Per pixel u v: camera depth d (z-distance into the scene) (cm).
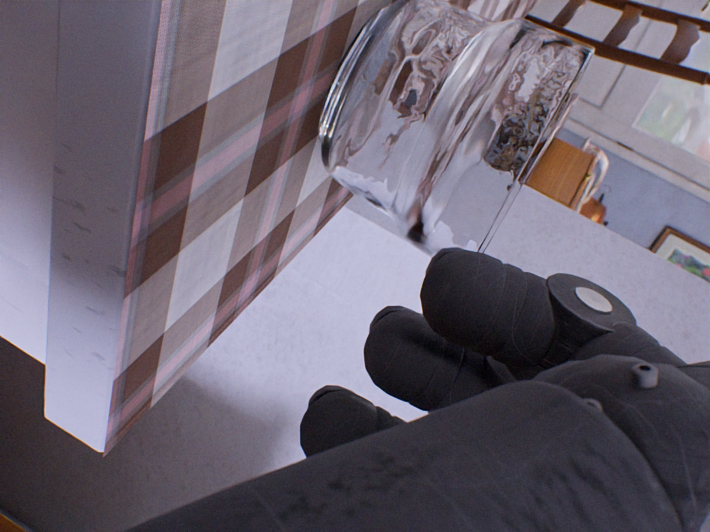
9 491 100.3
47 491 95.1
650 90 392.1
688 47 193.4
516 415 7.8
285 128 24.7
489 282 15.6
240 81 19.9
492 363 17.5
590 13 385.3
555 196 221.2
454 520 6.4
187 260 23.0
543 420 7.7
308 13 21.6
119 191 18.2
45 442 88.1
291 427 66.0
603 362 8.9
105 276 20.1
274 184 26.7
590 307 15.8
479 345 16.0
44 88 18.9
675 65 186.5
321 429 17.7
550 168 231.0
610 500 7.1
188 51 16.7
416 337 17.3
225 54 18.3
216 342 64.3
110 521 91.8
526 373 16.3
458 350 17.5
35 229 22.0
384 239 55.2
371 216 55.9
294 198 29.7
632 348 15.0
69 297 21.3
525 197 63.0
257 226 27.4
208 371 66.9
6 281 24.1
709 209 411.3
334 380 60.3
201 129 19.2
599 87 403.0
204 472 76.3
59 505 95.8
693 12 364.5
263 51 20.2
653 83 389.7
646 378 8.2
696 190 407.5
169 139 18.0
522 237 59.1
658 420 7.9
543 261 57.8
